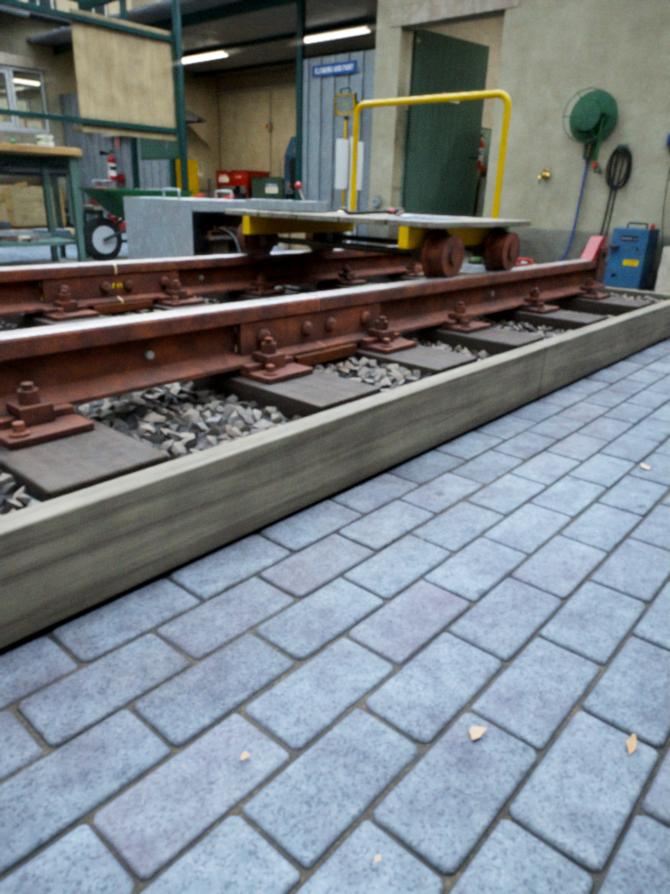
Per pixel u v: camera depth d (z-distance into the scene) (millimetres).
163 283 2623
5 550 846
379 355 1892
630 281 4789
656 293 3371
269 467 1195
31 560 879
